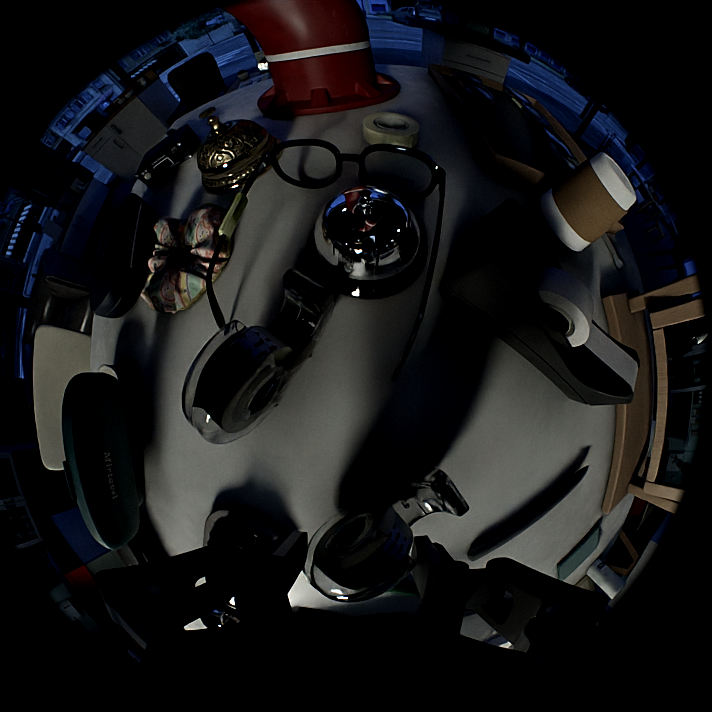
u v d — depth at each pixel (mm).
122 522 109
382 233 112
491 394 137
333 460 149
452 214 146
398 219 111
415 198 143
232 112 195
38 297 500
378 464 145
